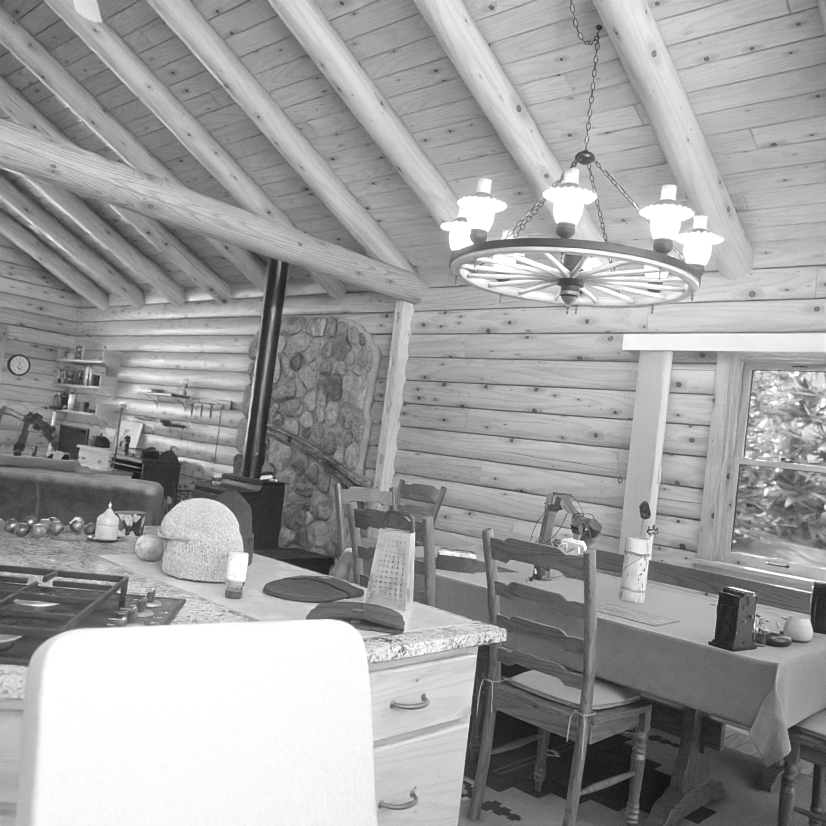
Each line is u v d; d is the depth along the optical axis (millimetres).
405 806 1657
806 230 4295
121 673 1038
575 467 5133
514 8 3865
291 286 7310
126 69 5330
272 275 6580
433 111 4699
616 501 4912
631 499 4700
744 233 4407
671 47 3691
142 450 7898
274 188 6140
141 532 2641
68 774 970
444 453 5890
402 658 1649
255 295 7693
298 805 1124
